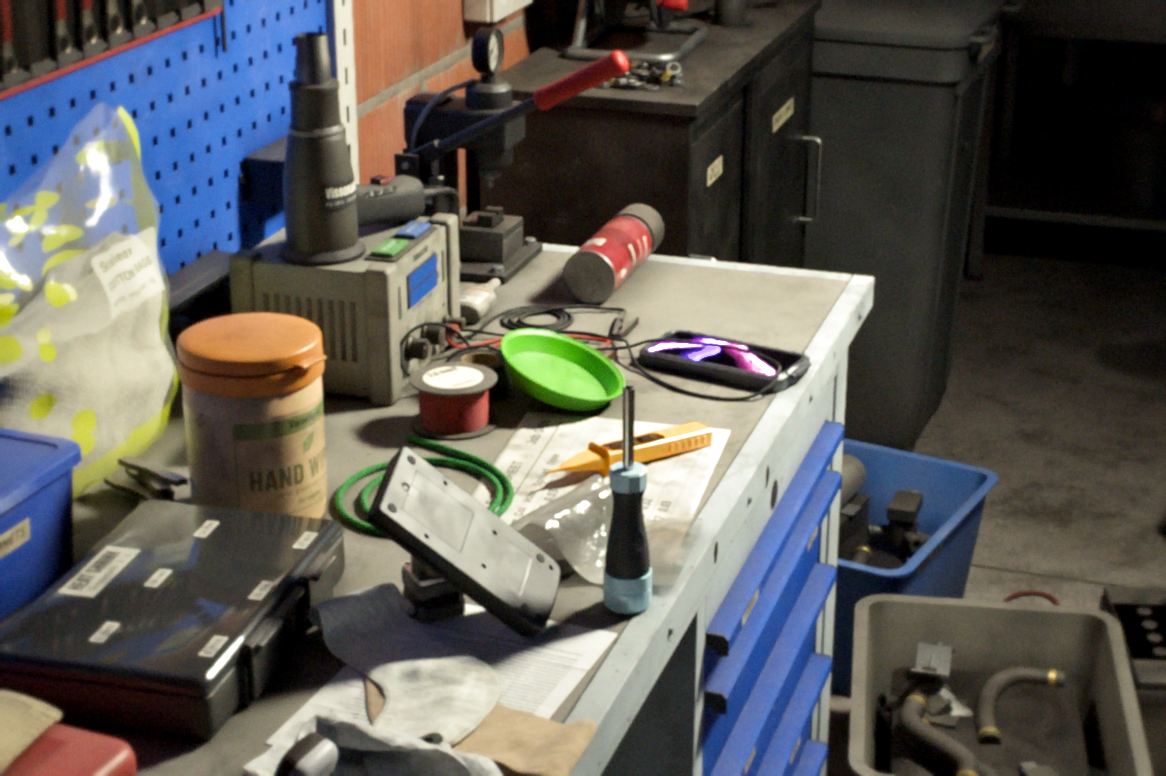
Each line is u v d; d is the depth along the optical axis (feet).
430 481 5.370
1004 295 16.913
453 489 5.415
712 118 10.697
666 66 10.321
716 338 7.334
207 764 4.787
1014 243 18.246
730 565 6.559
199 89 7.387
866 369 13.531
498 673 5.182
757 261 11.801
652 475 6.337
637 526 5.405
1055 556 12.375
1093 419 14.403
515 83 10.307
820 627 8.362
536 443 6.573
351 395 6.908
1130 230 18.522
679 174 10.086
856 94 12.810
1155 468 13.606
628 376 7.131
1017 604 10.141
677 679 6.291
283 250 6.864
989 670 10.198
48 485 5.505
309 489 5.931
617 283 7.821
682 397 6.947
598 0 10.727
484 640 5.344
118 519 6.040
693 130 10.038
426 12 9.728
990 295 16.913
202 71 7.393
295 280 6.803
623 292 7.976
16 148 6.319
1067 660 10.127
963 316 16.428
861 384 13.587
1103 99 18.191
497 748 4.818
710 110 10.316
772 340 7.470
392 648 5.287
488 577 5.295
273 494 5.855
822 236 13.272
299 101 6.657
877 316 13.352
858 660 9.614
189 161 7.377
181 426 6.707
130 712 4.875
